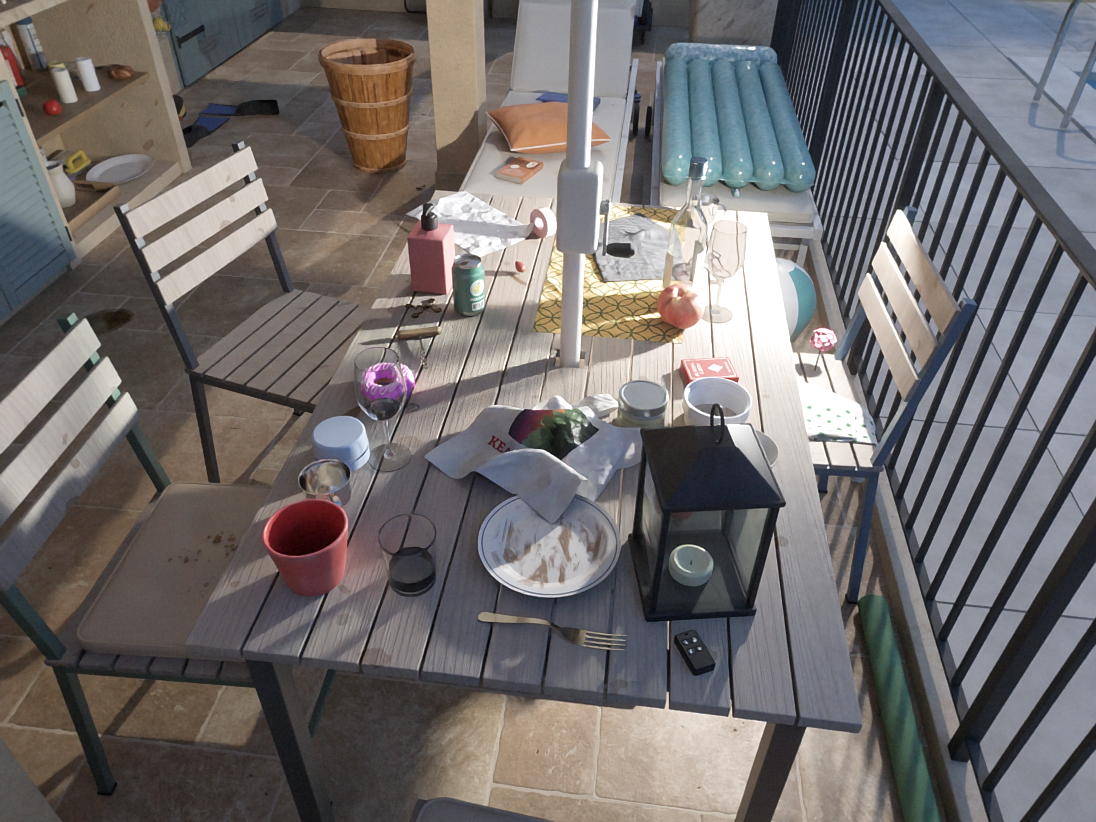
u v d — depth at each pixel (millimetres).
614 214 2056
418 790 1671
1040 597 1393
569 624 1096
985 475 1655
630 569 1171
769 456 1309
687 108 3510
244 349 2070
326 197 3821
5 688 1838
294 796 1400
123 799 1651
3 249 2875
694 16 4538
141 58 3667
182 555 1494
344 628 1085
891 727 1742
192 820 1621
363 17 6273
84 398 1436
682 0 6117
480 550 1167
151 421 2552
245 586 1136
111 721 1779
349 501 1234
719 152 3137
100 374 1478
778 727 1103
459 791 1671
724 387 1444
